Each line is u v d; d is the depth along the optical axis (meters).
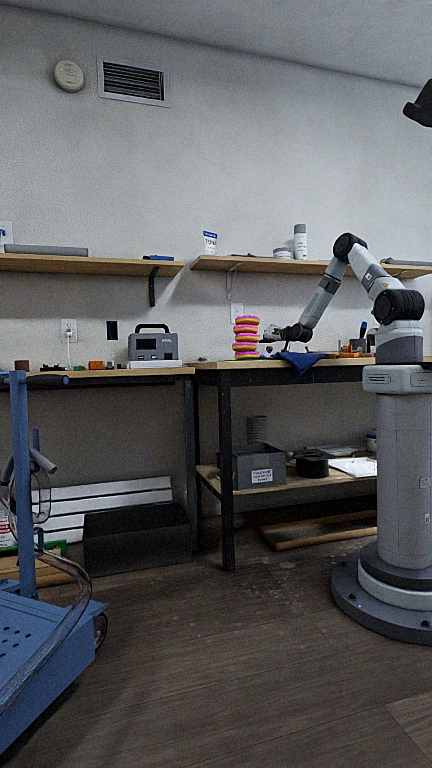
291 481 1.722
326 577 1.508
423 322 2.493
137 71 1.996
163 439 2.065
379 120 2.353
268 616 1.285
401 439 1.267
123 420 2.005
